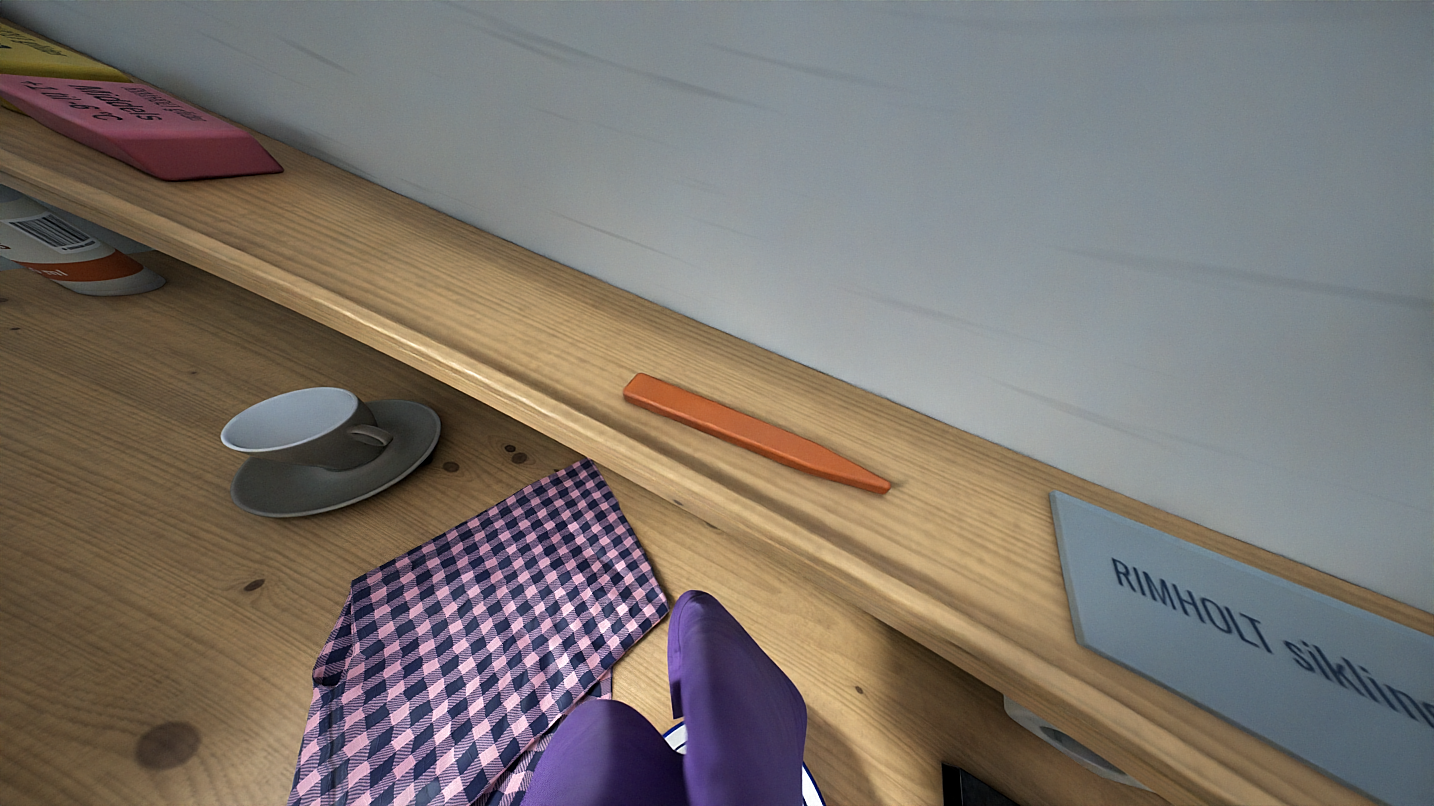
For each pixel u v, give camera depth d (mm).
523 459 470
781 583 408
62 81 248
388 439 404
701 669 71
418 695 320
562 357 187
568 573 385
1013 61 102
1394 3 84
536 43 155
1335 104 91
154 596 365
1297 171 98
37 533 393
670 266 202
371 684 322
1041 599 137
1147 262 117
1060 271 126
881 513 151
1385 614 153
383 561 386
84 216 230
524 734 304
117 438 450
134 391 486
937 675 373
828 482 157
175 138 235
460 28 167
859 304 166
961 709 360
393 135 234
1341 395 123
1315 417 128
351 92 225
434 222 253
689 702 59
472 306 204
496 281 221
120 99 247
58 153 241
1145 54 94
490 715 308
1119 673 126
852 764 327
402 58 192
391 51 193
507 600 365
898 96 115
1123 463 164
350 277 207
